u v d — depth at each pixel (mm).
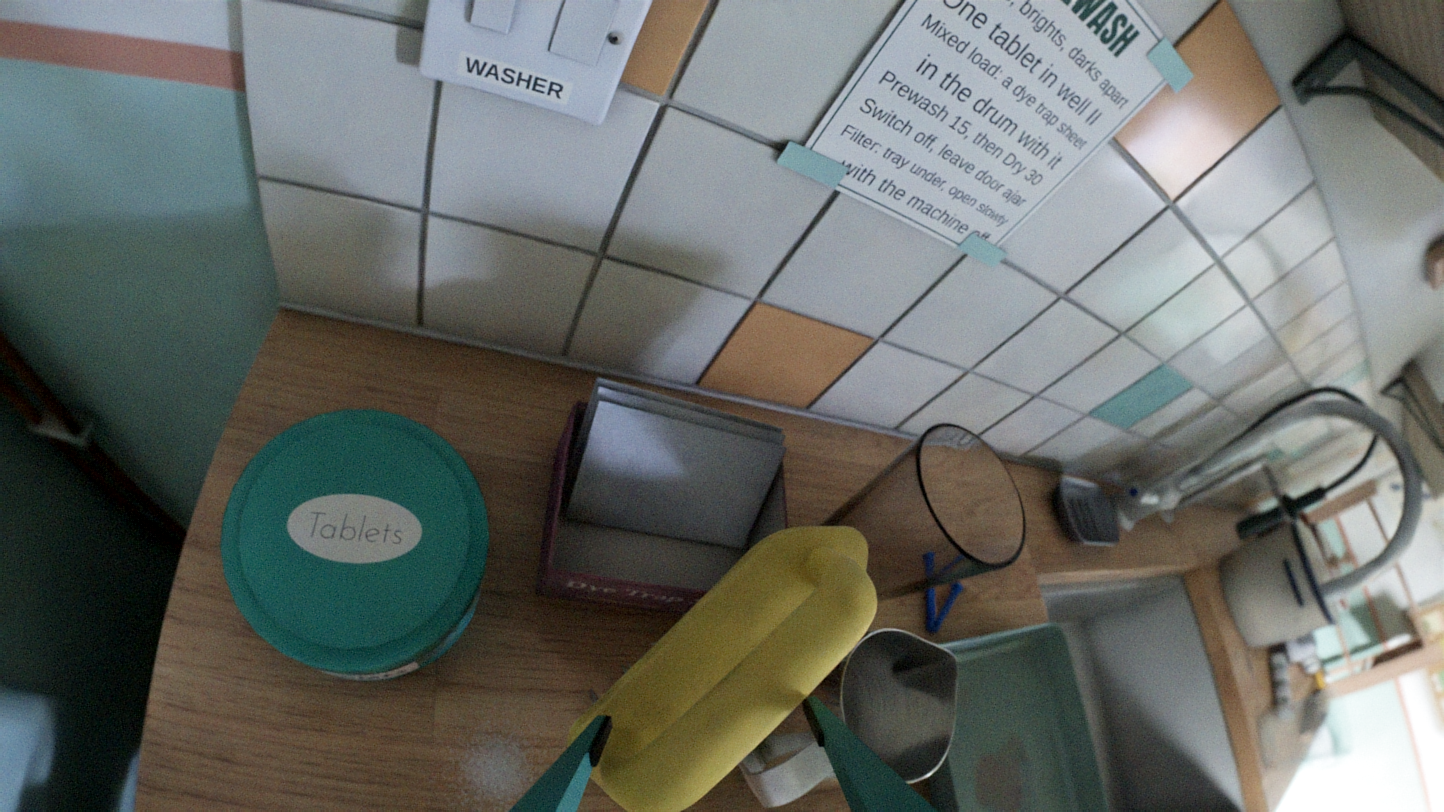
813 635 181
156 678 156
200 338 301
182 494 508
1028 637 444
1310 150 248
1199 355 445
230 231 237
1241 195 276
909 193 276
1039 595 497
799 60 211
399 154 219
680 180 260
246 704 177
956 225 297
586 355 370
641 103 221
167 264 240
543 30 176
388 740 206
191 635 176
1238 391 524
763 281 328
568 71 193
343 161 214
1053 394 480
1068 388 473
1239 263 334
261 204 222
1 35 92
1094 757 373
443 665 239
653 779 152
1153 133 242
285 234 240
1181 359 448
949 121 238
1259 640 718
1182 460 691
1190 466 553
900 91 224
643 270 310
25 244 182
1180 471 564
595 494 311
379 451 222
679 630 212
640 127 231
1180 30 188
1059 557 549
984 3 186
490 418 324
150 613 551
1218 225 300
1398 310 414
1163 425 573
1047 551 542
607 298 326
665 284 322
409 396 302
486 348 344
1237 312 389
